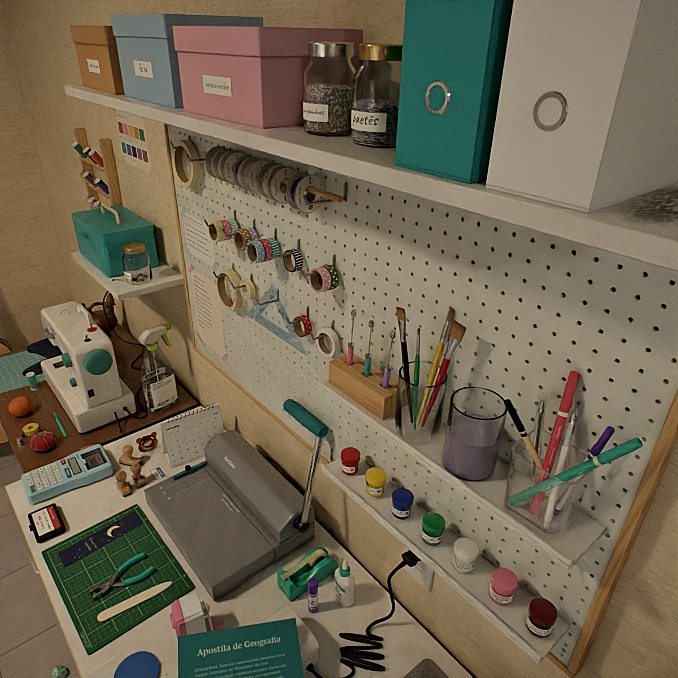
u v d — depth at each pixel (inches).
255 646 36.36
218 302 52.11
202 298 54.85
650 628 26.56
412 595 42.77
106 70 38.29
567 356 24.47
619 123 13.57
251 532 46.90
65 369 66.66
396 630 41.54
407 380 30.23
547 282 24.12
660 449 22.25
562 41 13.56
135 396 67.44
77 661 39.08
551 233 14.89
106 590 43.52
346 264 34.92
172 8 43.91
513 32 14.45
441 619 40.61
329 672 38.72
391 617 42.45
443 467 28.89
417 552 33.18
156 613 42.40
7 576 78.19
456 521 34.20
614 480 24.54
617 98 13.02
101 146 63.63
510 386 27.54
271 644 36.67
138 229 58.15
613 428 22.95
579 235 14.30
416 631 41.49
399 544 41.97
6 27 84.92
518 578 31.39
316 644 38.09
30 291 102.71
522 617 29.67
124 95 38.06
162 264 62.05
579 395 24.60
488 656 37.48
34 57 78.10
